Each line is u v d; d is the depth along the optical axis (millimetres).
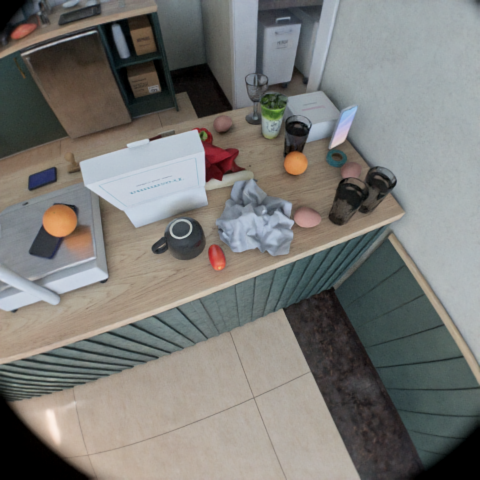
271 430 1229
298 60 2619
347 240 857
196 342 1325
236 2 1567
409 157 758
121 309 649
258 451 1177
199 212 804
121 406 1256
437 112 624
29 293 548
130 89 2360
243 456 1164
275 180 876
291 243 758
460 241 672
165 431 1209
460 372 756
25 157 2134
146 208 721
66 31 1543
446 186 668
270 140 974
